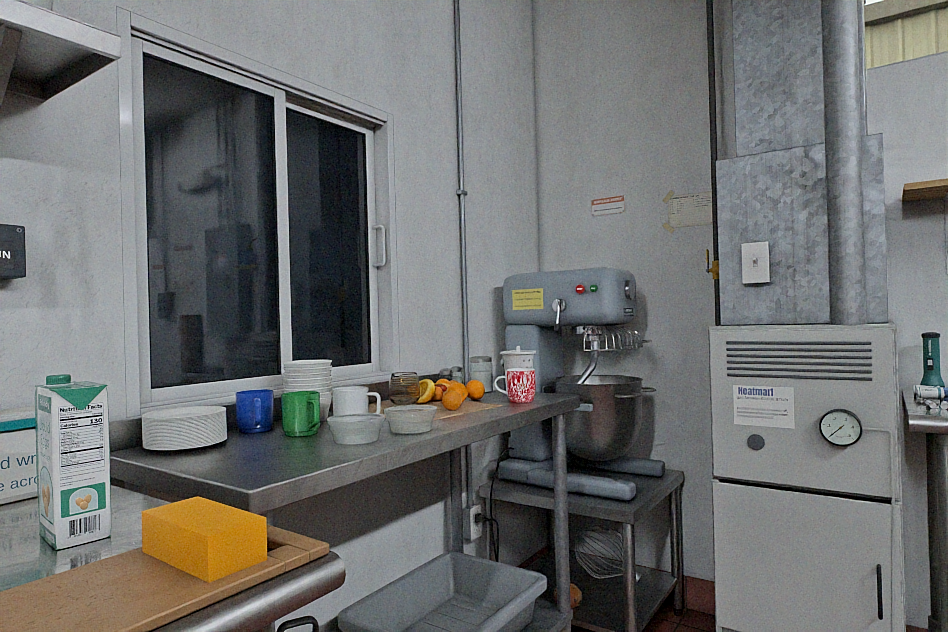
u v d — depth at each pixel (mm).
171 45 1304
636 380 2204
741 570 1641
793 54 1747
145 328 1252
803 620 1556
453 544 2000
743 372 1639
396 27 1901
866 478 1479
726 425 1667
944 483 1424
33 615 517
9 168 1044
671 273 2326
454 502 1995
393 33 1888
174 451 1135
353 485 1699
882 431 1459
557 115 2602
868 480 1476
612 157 2459
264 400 1316
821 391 1532
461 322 2155
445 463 2056
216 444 1198
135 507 859
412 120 1955
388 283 1860
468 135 2221
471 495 2144
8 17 799
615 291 2023
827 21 1534
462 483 2135
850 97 1505
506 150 2446
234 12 1419
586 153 2526
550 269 2632
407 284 1914
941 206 1845
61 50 956
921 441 1881
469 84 2235
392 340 1853
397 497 1850
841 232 1515
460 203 2151
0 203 1032
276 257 1535
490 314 2316
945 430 1380
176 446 1113
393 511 1833
